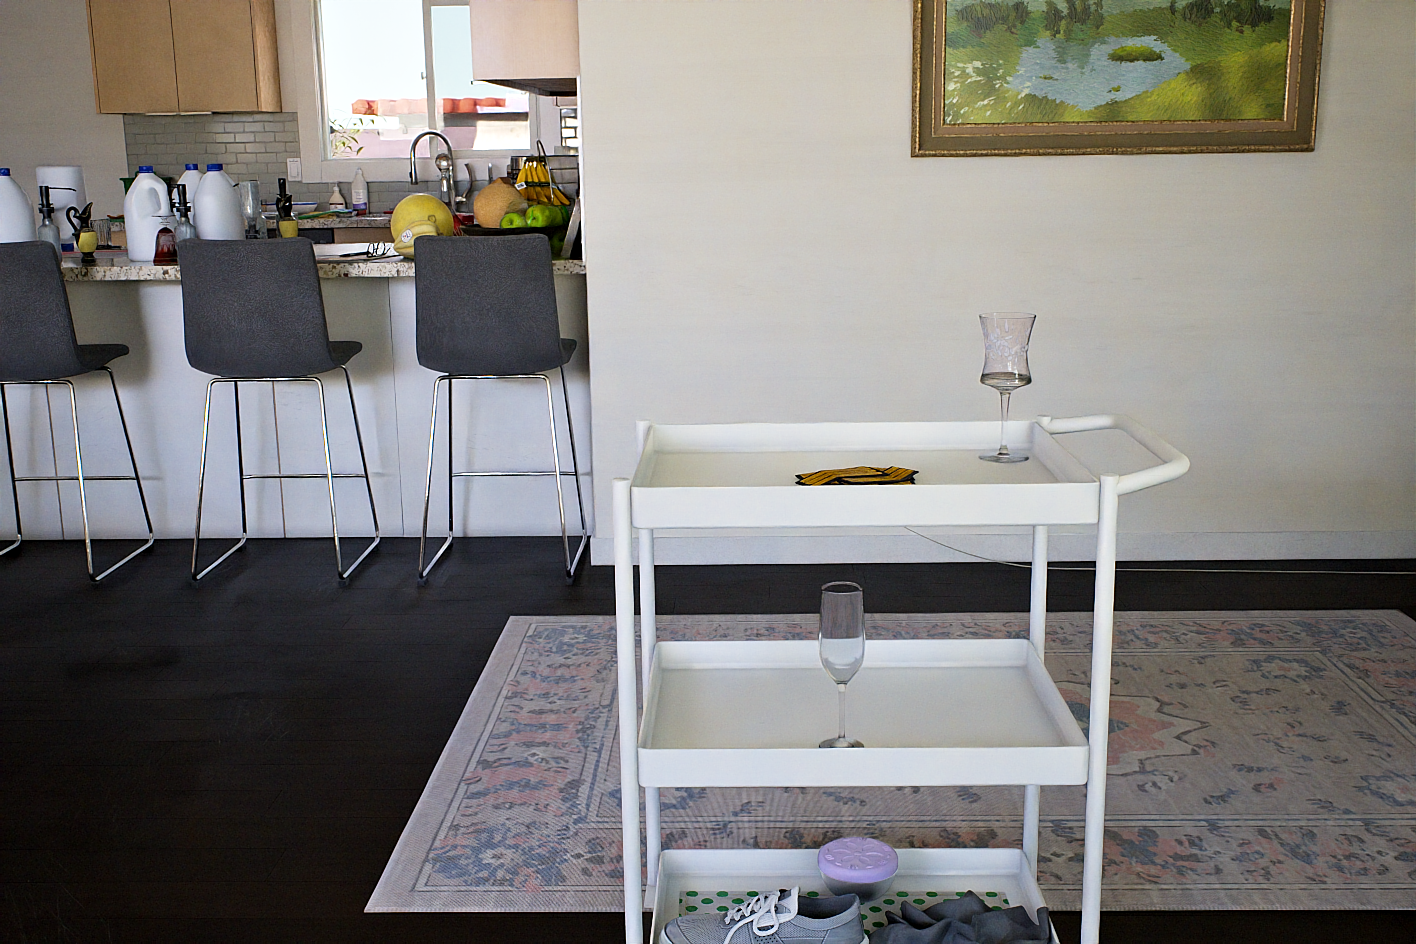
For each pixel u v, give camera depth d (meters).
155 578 4.497
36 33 7.752
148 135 7.841
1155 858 2.644
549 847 2.721
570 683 3.550
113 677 3.653
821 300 4.387
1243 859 2.636
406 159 7.892
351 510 4.914
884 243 4.349
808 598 4.200
